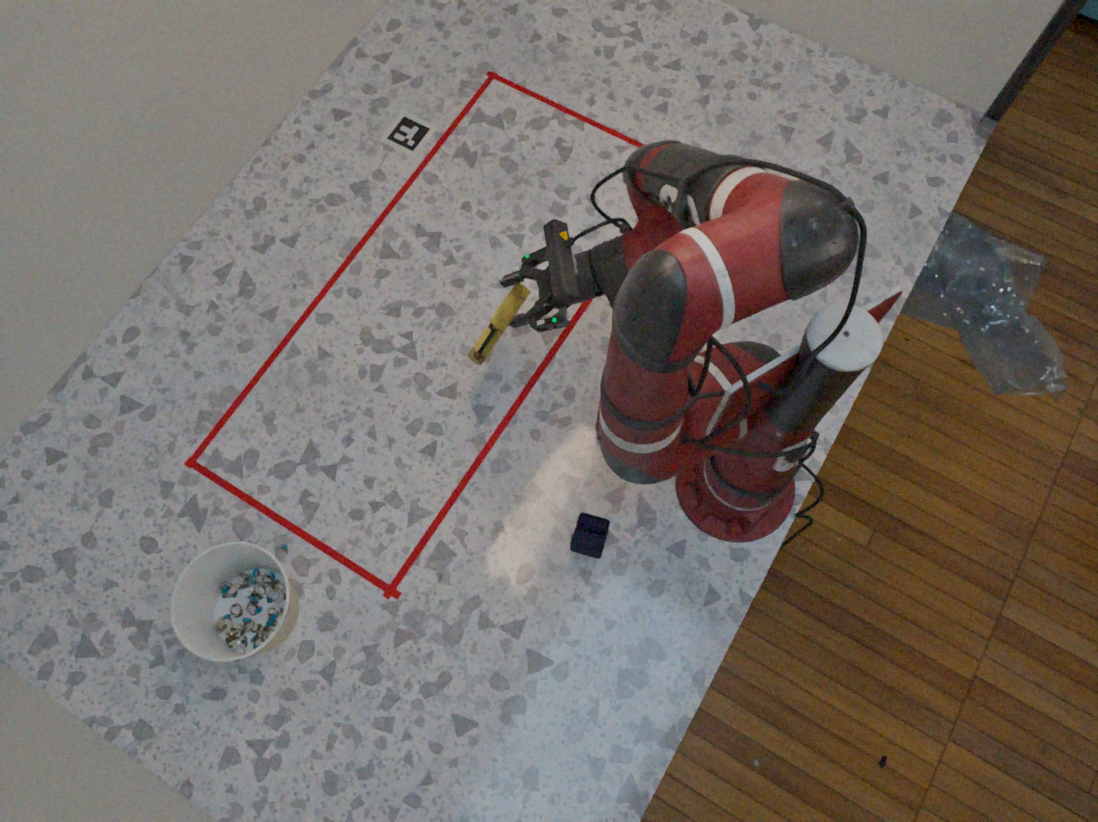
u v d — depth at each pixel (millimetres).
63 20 1238
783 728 2105
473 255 1674
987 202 2632
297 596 1432
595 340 1604
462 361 1593
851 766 2072
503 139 1771
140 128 1465
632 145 1760
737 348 1189
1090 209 2618
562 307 1321
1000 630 2180
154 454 1538
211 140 1635
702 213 959
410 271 1663
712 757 2084
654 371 862
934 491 2311
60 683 1400
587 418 1549
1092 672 2140
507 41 1863
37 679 1402
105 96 1369
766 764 2077
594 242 1680
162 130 1512
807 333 937
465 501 1498
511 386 1574
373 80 1830
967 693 2128
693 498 1483
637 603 1431
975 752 2079
